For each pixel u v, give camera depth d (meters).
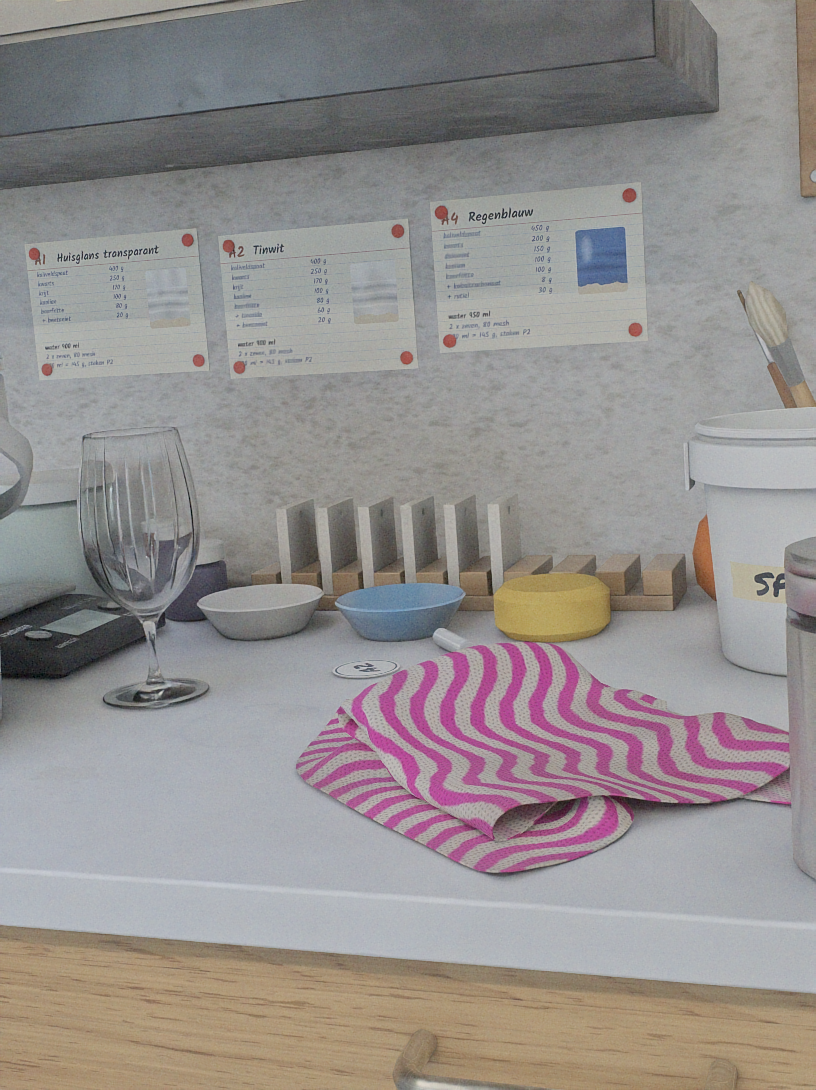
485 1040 0.534
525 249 0.998
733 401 0.973
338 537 0.996
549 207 0.988
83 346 1.121
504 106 0.840
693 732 0.618
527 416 1.019
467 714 0.641
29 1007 0.599
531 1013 0.527
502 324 1.013
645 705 0.658
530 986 0.525
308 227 1.046
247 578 1.112
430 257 1.022
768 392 0.964
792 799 0.498
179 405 1.104
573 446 1.013
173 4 0.827
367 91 0.749
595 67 0.718
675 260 0.969
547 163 0.984
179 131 0.849
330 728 0.697
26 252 1.122
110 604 0.940
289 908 0.515
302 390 1.070
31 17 0.858
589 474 1.013
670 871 0.505
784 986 0.462
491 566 0.947
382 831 0.563
